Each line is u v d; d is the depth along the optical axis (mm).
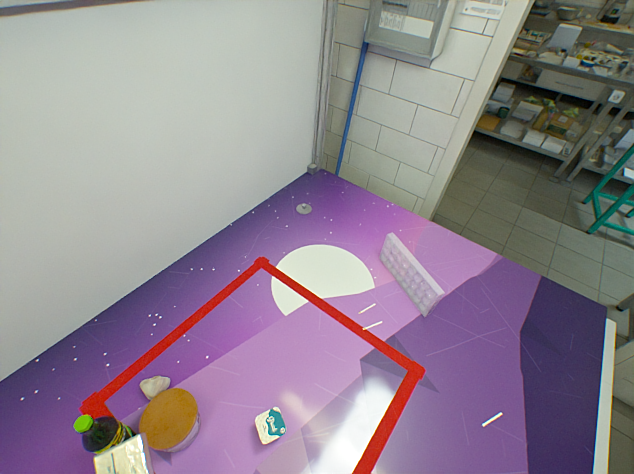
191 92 853
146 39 703
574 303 1094
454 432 792
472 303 1069
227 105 972
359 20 1345
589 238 2382
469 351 947
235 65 925
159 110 805
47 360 856
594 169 2676
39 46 568
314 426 783
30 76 578
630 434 1448
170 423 685
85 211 778
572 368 928
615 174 2608
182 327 946
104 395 804
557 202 2682
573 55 2666
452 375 893
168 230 1024
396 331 979
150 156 847
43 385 812
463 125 1306
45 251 747
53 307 832
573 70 2403
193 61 815
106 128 725
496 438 788
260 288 1061
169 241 1050
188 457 724
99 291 923
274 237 1232
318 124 1410
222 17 821
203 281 1067
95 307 939
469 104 1249
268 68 1034
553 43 2796
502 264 1203
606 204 2704
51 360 857
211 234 1207
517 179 2897
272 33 978
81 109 667
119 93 711
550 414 835
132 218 894
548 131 2971
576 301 1101
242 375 859
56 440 732
